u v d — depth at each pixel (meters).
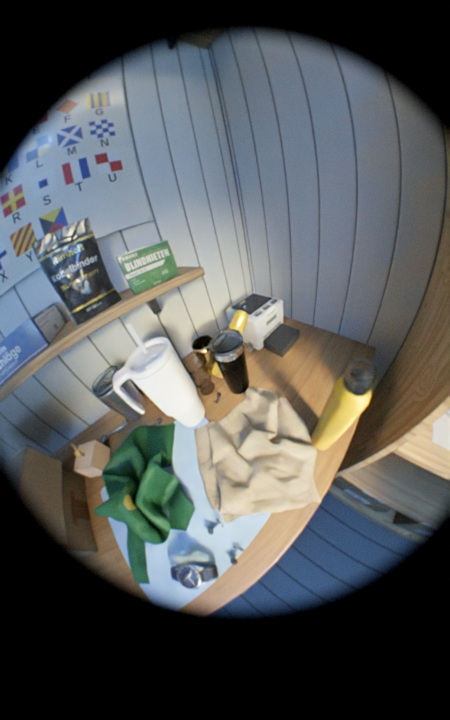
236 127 0.379
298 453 0.247
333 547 0.347
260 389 0.409
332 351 0.462
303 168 0.340
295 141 0.305
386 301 0.351
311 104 0.208
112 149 0.224
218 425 0.338
